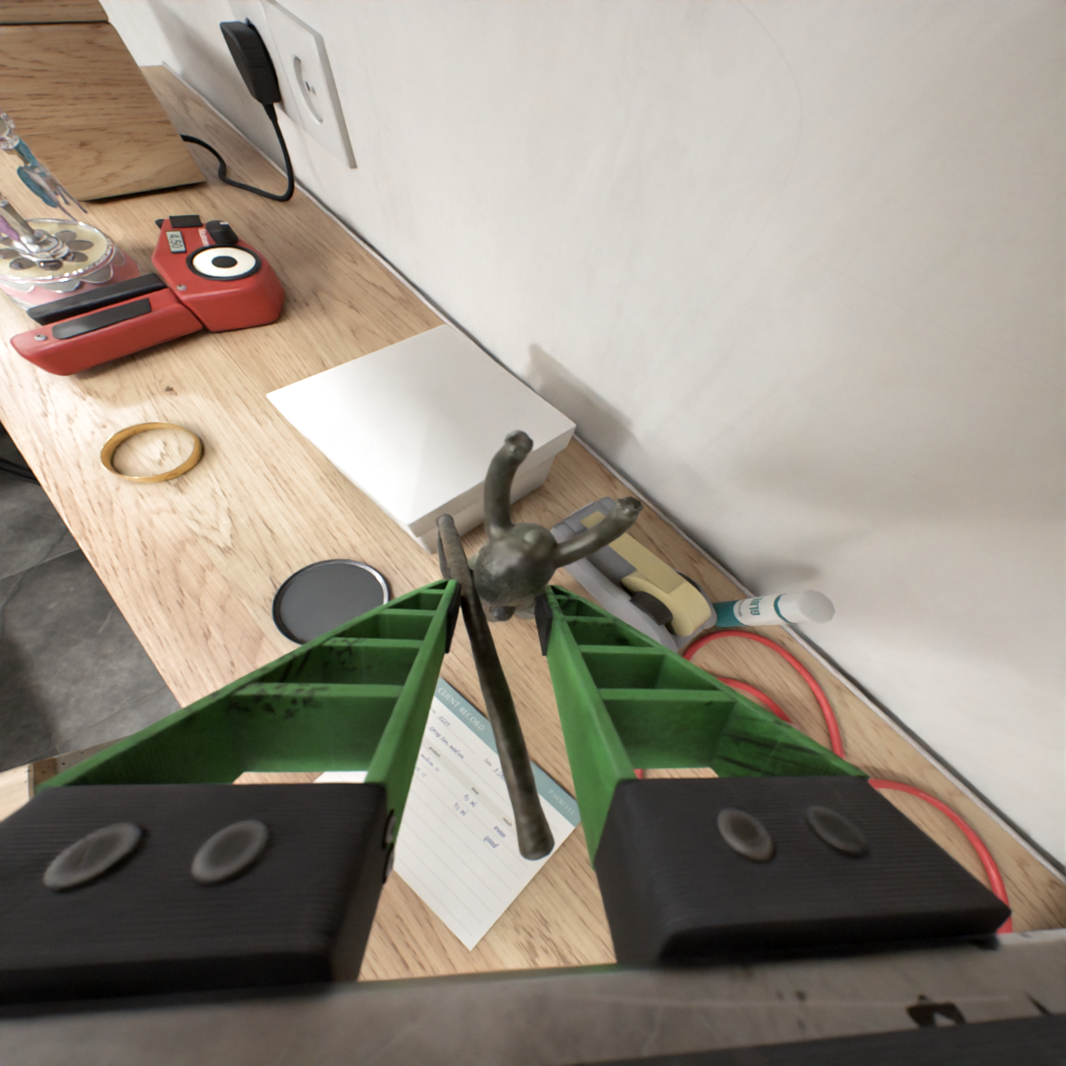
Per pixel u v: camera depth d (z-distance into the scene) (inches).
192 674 9.52
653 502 14.01
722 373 8.60
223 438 12.23
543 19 6.73
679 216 7.16
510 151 8.93
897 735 11.34
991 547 6.90
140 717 36.73
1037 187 4.27
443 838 8.83
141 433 11.91
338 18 10.16
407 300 15.91
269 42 12.54
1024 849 10.55
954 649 8.79
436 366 9.67
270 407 12.93
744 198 6.27
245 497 11.54
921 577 8.25
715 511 11.81
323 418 8.59
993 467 6.15
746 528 11.28
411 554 11.53
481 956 8.17
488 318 14.18
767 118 5.48
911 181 4.90
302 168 17.51
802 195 5.73
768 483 9.63
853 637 10.94
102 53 12.86
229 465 11.88
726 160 6.13
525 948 8.32
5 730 34.97
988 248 4.79
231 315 13.40
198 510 11.19
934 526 7.39
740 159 5.99
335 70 11.57
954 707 9.88
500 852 8.87
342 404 8.81
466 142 9.70
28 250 11.43
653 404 10.81
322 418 8.59
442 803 9.10
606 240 8.59
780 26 4.87
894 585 8.87
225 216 16.45
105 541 10.49
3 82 12.29
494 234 11.09
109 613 39.90
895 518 7.84
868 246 5.57
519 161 8.92
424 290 16.45
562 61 6.93
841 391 7.06
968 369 5.63
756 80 5.32
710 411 9.52
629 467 13.69
